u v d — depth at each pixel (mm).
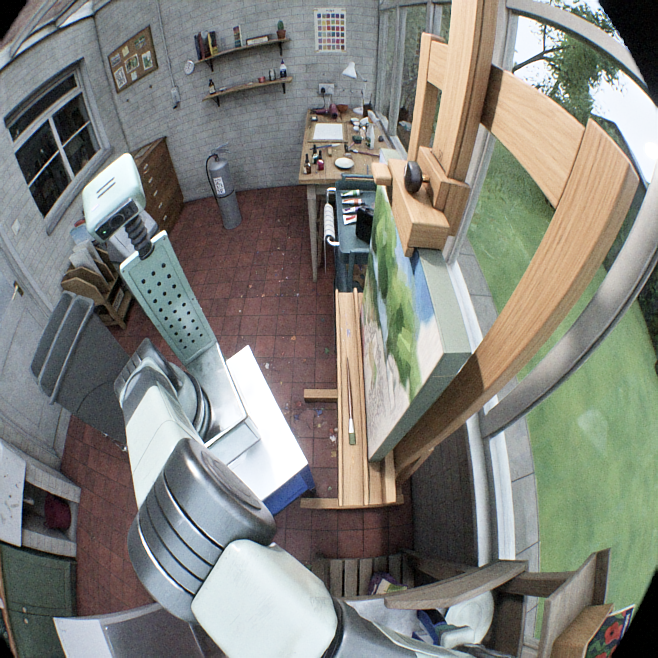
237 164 2531
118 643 328
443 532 824
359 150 1498
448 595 322
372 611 391
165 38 1302
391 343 434
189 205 2784
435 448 1019
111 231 238
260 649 89
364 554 1139
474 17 106
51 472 1012
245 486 192
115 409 1140
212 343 617
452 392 322
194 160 2430
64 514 988
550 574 199
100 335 990
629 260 130
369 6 1253
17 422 916
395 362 407
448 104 213
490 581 301
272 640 92
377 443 531
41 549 605
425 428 419
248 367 861
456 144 220
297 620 97
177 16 1163
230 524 128
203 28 1342
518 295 178
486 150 588
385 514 1233
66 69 757
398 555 953
